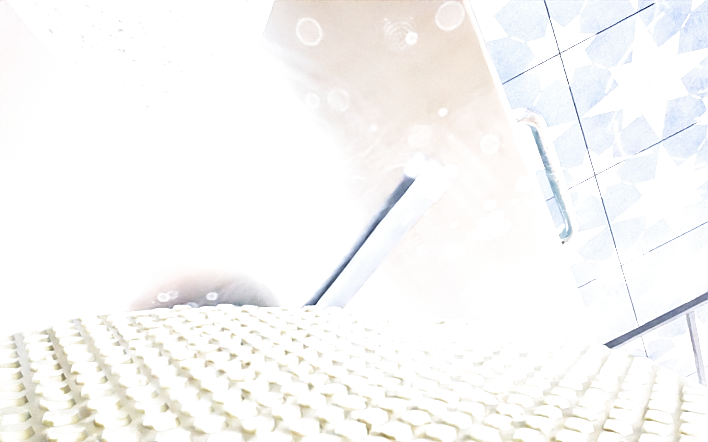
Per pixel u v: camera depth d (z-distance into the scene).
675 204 1.573
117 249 0.229
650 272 1.706
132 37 0.135
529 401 0.079
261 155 0.223
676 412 0.081
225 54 0.150
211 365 0.084
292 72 0.208
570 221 0.469
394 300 0.283
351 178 0.238
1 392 0.067
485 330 0.121
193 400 0.070
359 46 0.209
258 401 0.071
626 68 1.292
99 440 0.057
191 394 0.070
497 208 0.267
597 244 1.583
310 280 0.263
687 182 1.538
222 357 0.086
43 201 0.211
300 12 0.197
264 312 0.120
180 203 0.225
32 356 0.079
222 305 0.123
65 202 0.213
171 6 0.132
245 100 0.209
